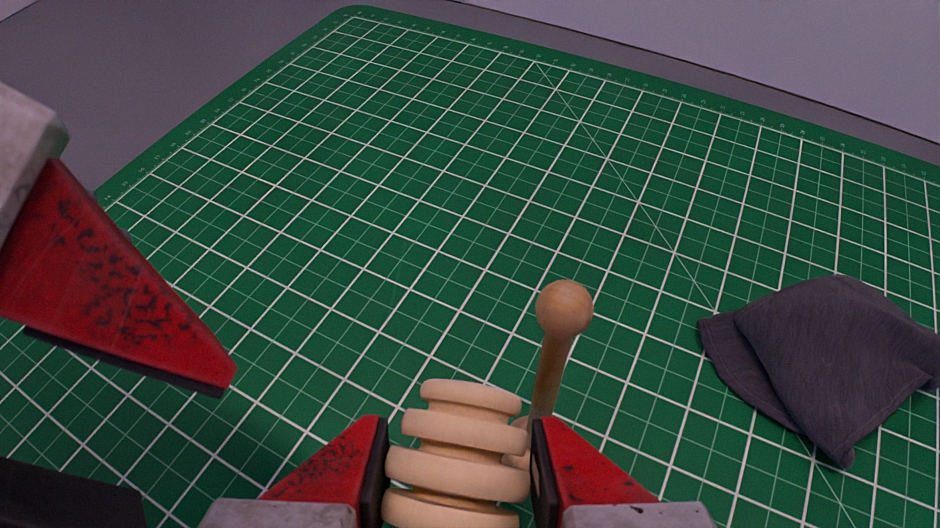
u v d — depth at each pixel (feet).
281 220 0.922
